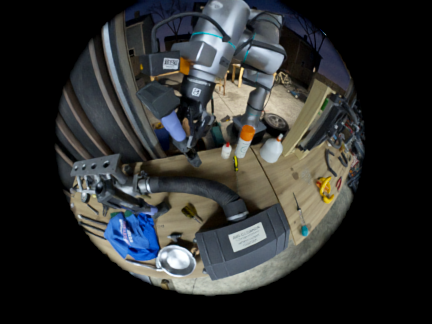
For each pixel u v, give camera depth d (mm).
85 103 414
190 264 223
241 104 2752
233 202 302
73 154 612
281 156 674
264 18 175
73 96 294
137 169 527
